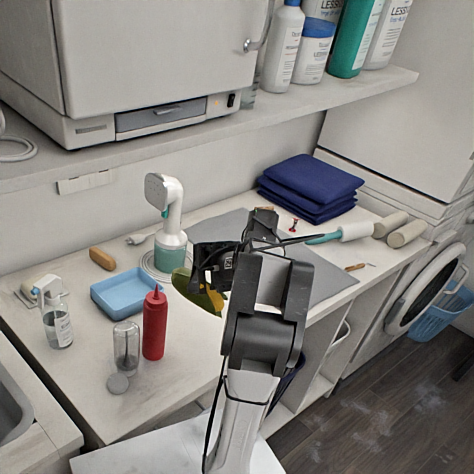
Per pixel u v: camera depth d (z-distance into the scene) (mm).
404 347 2437
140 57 698
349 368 2015
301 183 1452
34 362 992
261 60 1153
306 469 1856
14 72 758
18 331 1013
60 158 742
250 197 1566
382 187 1543
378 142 1492
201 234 1363
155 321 893
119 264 1225
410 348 2436
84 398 900
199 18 726
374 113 1465
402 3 1172
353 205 1560
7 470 781
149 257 1257
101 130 757
